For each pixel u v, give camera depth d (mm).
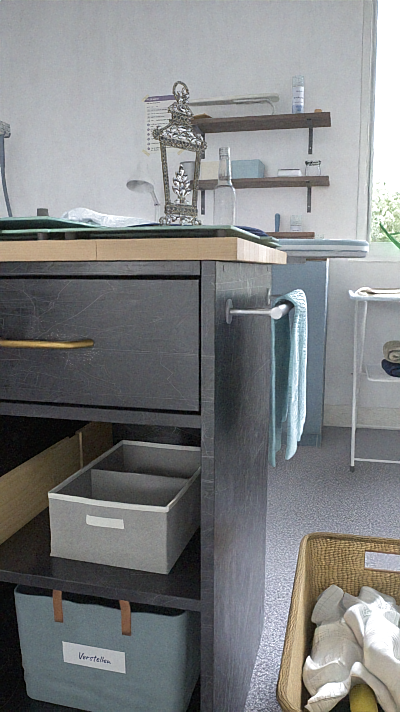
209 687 752
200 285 676
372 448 2655
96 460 992
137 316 695
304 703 1069
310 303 2550
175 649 883
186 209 717
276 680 1143
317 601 1266
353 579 1252
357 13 2698
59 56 3088
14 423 1041
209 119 2741
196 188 729
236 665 942
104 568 820
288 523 1870
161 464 1085
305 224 2917
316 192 2879
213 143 2964
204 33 2885
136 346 702
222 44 2872
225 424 758
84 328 715
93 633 911
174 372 695
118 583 781
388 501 2043
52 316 723
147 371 703
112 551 822
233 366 798
